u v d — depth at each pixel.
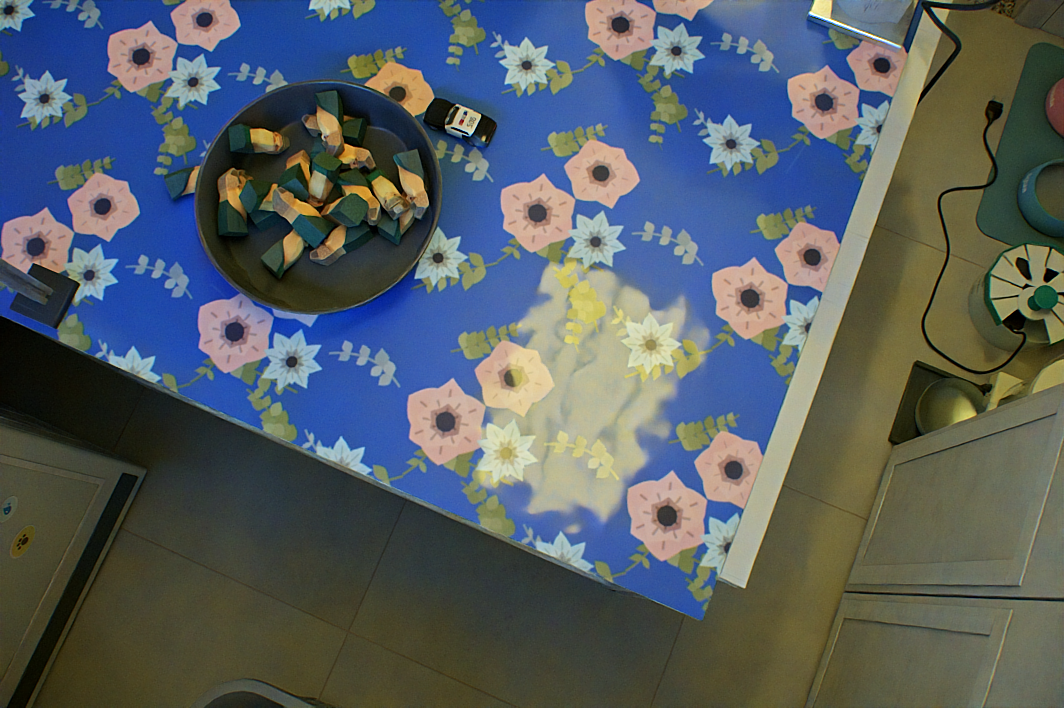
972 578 1.254
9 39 1.156
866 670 1.499
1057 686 0.967
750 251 1.086
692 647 1.826
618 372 1.058
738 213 1.096
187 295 1.083
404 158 1.055
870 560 1.688
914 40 1.145
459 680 1.818
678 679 1.813
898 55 1.137
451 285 1.082
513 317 1.073
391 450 1.043
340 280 1.084
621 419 1.047
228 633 1.841
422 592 1.854
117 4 1.165
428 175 1.095
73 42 1.154
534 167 1.111
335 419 1.051
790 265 1.082
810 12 1.134
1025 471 1.231
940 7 1.096
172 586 1.862
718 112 1.124
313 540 1.878
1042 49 2.083
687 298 1.075
